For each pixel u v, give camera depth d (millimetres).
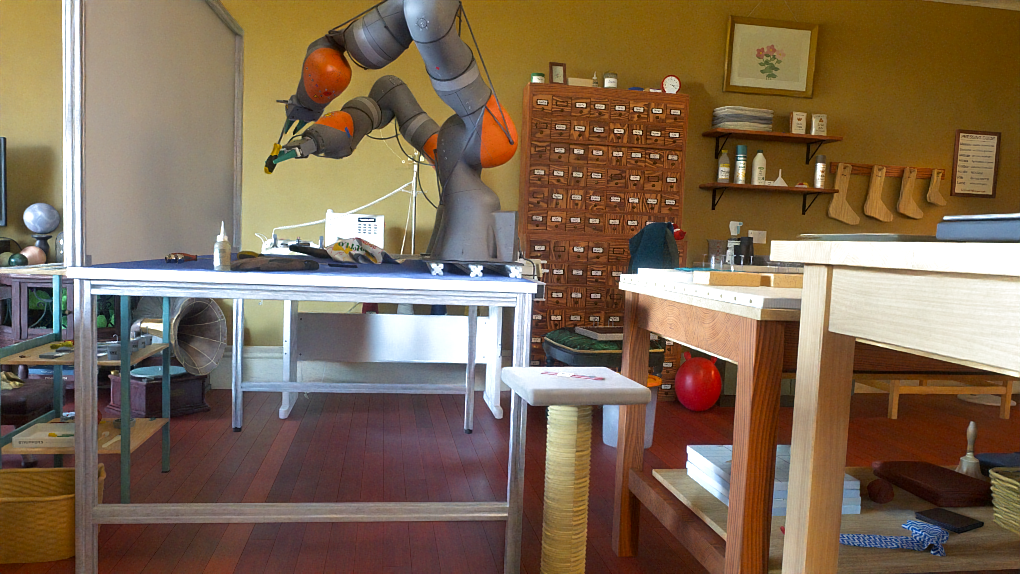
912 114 4596
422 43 1839
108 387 3927
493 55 4135
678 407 4032
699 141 4379
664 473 1944
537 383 1473
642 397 1466
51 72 3770
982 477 1990
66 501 1890
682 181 4199
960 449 3386
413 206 3857
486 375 3947
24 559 1876
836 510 1218
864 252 1023
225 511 1732
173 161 2329
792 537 1251
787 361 1371
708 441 3343
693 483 1871
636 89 4138
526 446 3139
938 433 3679
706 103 4367
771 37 4375
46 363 2154
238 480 2563
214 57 2757
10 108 3753
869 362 1400
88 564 1702
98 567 1870
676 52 4310
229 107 2999
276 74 3952
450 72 1930
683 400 3926
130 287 1671
